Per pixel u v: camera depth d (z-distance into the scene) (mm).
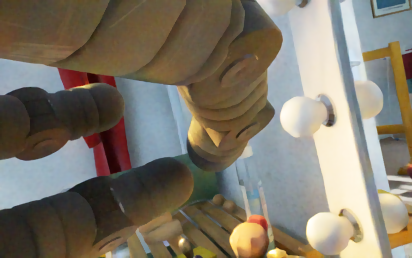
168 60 51
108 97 137
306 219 759
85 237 103
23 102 125
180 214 1065
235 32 57
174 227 922
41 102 127
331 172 537
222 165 114
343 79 471
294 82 678
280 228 880
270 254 407
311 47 510
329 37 473
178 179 120
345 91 472
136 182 115
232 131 93
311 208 731
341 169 514
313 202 719
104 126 139
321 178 674
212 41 55
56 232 98
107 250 117
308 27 506
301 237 798
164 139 1505
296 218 797
